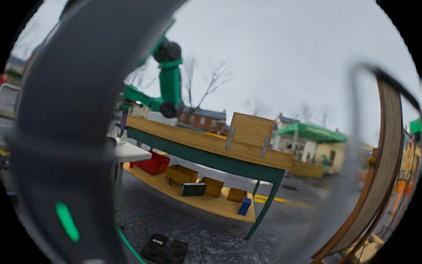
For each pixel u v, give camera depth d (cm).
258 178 81.9
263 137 82.6
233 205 102.6
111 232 10.3
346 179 5.3
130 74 14.1
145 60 23.3
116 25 8.5
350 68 5.9
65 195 5.8
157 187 103.8
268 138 81.2
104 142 12.6
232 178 273.5
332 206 5.4
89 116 10.0
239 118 89.1
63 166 6.5
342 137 322.4
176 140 99.3
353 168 5.1
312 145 603.1
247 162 86.0
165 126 104.1
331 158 539.7
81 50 6.5
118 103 13.9
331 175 484.3
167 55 33.7
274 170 79.8
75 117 8.5
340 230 17.2
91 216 8.2
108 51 9.5
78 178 8.0
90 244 5.6
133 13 9.2
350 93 6.3
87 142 10.1
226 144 88.6
